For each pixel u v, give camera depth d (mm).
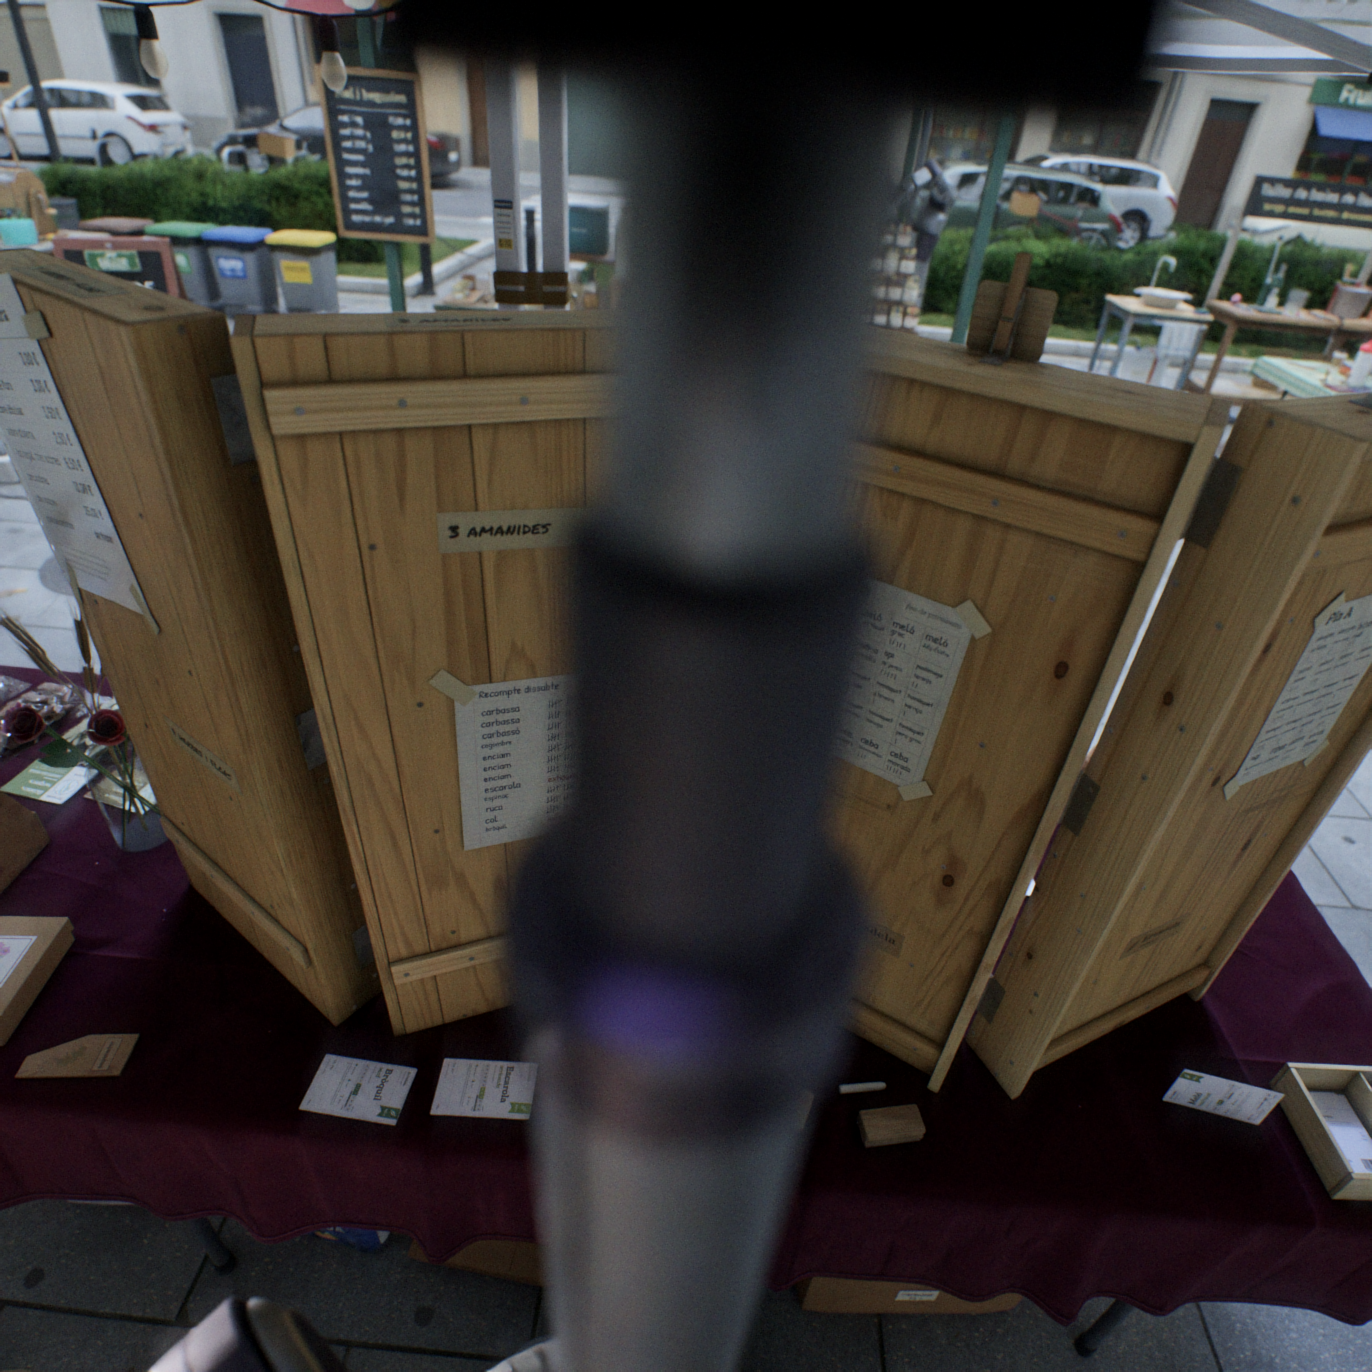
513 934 118
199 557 676
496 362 640
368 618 718
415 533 691
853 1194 941
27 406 759
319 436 622
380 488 660
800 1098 118
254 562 717
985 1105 1021
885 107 59
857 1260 1032
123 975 1081
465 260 9340
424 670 766
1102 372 7483
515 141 1492
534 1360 601
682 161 63
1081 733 711
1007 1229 961
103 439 683
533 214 7616
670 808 93
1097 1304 1498
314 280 6646
